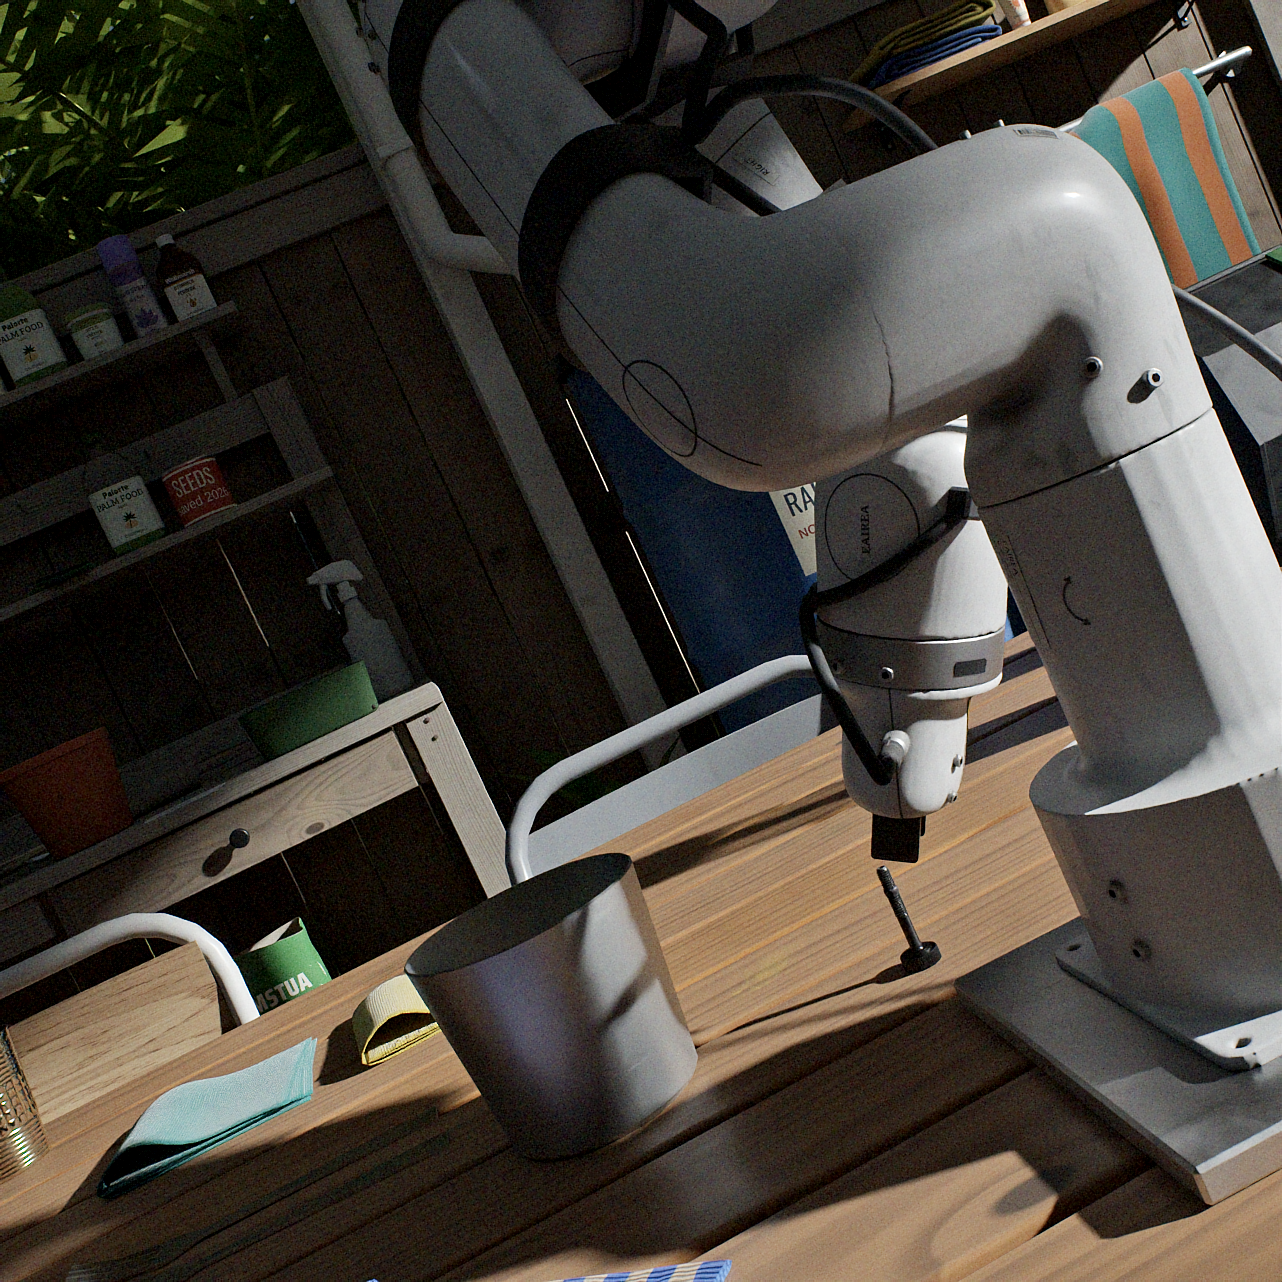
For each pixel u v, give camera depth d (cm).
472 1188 60.4
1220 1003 43.3
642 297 40.4
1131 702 44.1
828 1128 51.4
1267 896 41.7
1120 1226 38.6
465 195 47.3
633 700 270.3
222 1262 64.9
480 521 277.7
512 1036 57.4
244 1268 63.1
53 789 216.1
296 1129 79.0
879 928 68.7
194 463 250.7
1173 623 42.9
